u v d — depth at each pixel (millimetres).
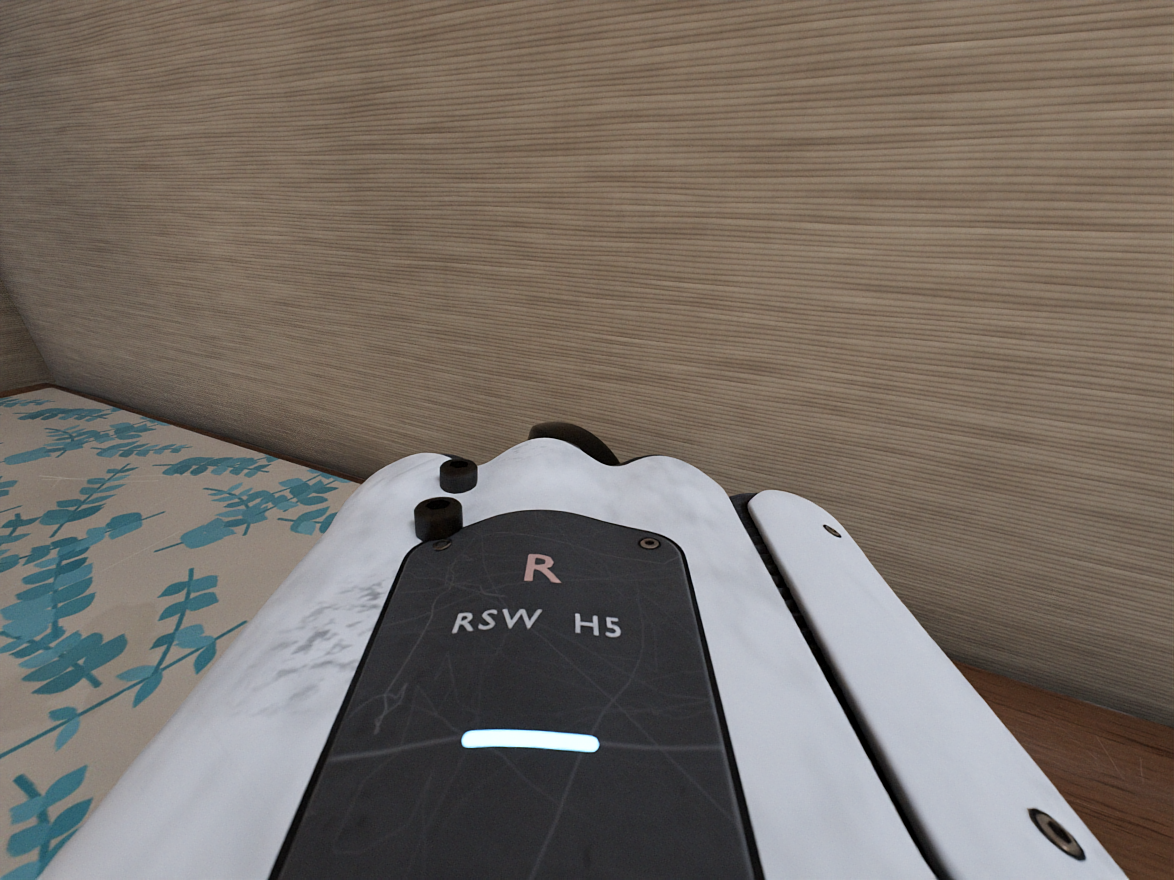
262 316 309
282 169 250
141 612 206
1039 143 134
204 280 318
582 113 180
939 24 133
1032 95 131
